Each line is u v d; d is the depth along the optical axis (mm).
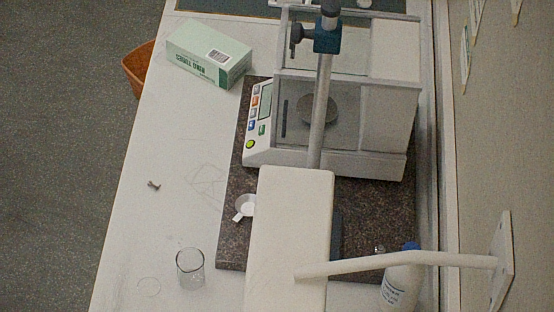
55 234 2838
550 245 992
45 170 2996
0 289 2700
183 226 1824
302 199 1348
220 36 2081
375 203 1842
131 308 1701
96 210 2903
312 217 1328
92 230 2854
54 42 3379
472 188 1496
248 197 1829
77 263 2774
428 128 1986
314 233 1311
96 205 2916
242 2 2251
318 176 1376
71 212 2894
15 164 3007
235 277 1755
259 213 1329
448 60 1840
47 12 3484
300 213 1332
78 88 3234
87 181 2975
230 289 1737
